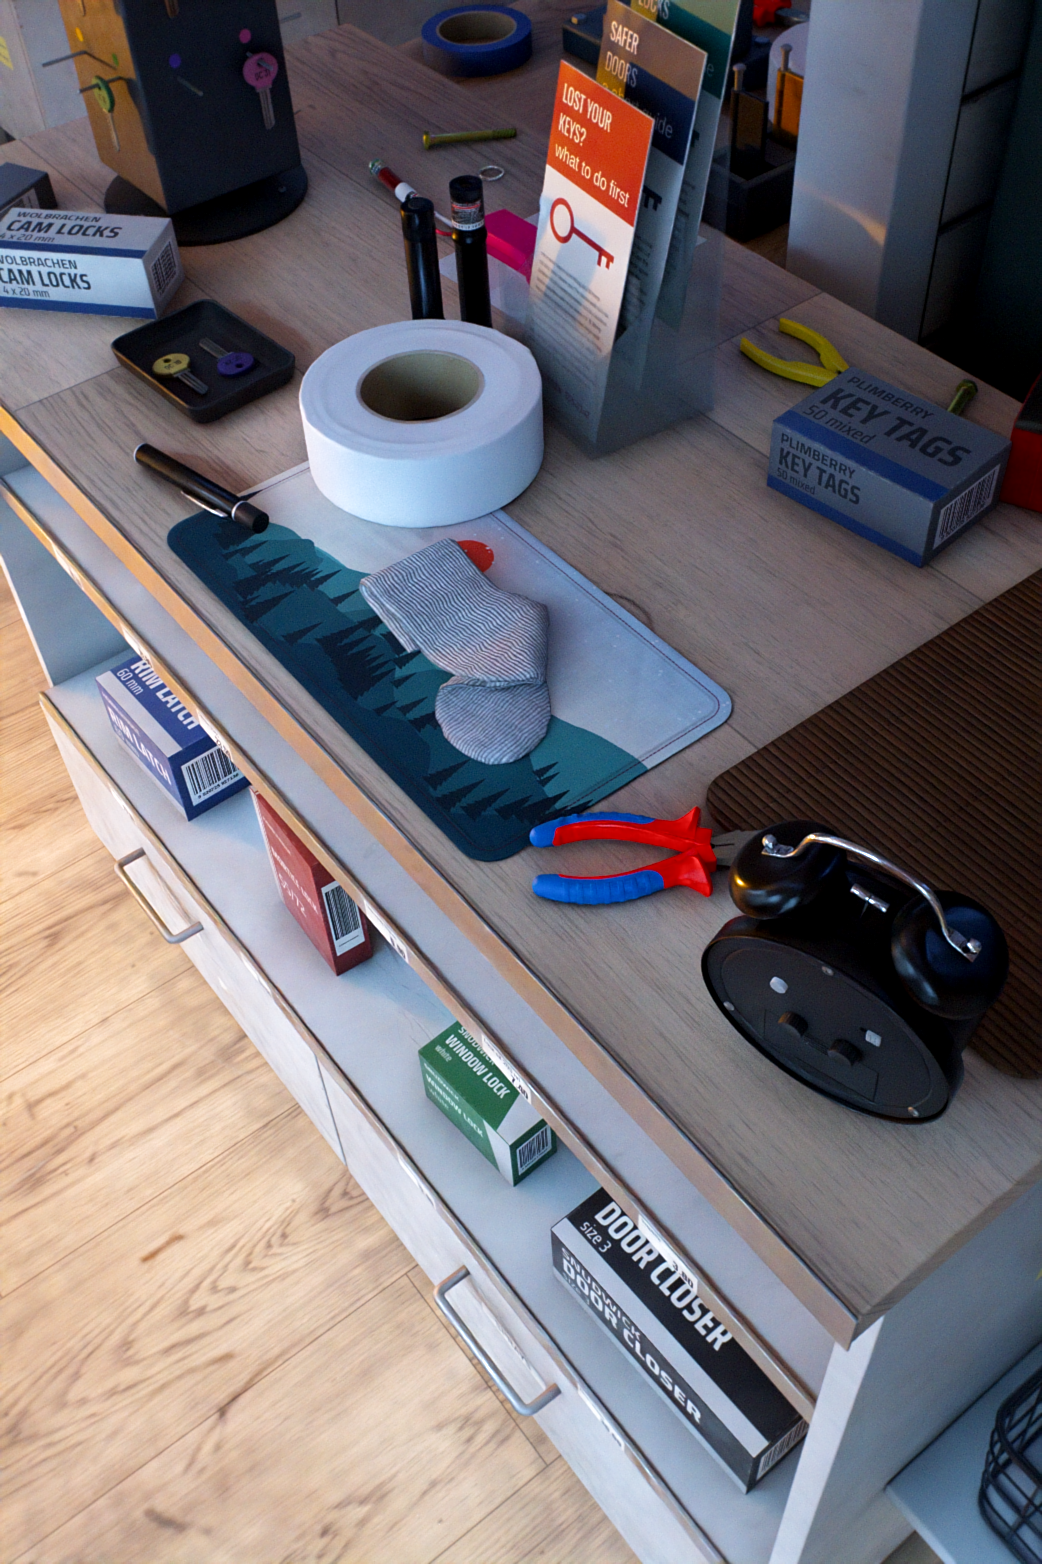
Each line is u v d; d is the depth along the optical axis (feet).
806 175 3.775
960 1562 3.206
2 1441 4.911
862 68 3.467
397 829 2.607
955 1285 2.391
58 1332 5.139
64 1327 5.150
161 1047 5.862
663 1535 3.888
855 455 2.967
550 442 3.314
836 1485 2.882
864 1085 2.131
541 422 3.193
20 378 3.582
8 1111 5.710
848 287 3.847
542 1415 4.447
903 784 2.600
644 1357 3.721
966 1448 3.355
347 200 4.065
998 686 2.741
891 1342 2.342
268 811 4.404
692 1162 2.215
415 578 2.966
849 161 3.637
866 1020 1.984
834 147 3.654
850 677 2.796
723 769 2.663
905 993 1.894
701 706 2.759
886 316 3.853
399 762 2.705
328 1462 4.816
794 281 3.691
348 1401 4.938
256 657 2.911
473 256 3.346
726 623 2.908
